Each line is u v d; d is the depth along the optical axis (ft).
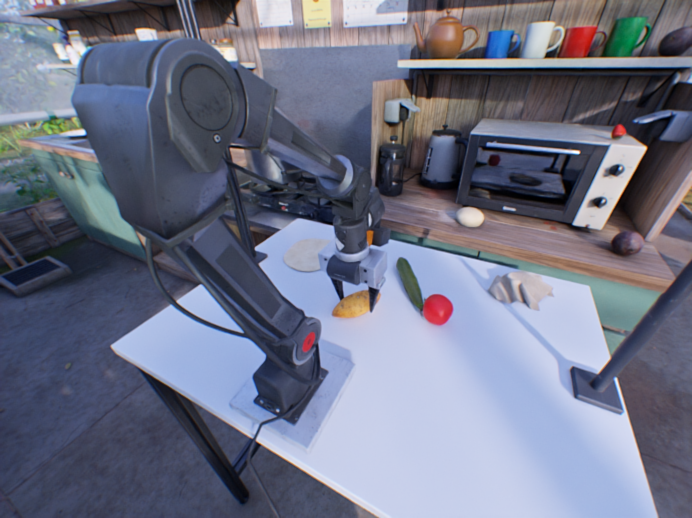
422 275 2.326
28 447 3.948
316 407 1.370
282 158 0.991
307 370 1.327
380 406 1.433
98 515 3.346
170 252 0.712
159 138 0.502
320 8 4.209
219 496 3.490
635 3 2.889
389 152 3.458
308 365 1.322
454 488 1.154
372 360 1.657
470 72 3.739
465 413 1.402
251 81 0.629
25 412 4.349
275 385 1.184
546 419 1.377
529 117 3.750
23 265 7.254
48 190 10.478
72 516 3.340
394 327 1.865
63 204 8.289
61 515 3.348
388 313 1.970
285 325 1.046
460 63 3.214
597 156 2.598
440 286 2.209
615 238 2.575
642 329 1.209
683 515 3.326
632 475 1.188
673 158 2.694
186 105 0.517
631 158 2.505
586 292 2.144
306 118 5.234
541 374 1.577
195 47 0.509
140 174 0.551
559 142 2.672
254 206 4.815
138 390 4.638
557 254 2.616
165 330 1.851
